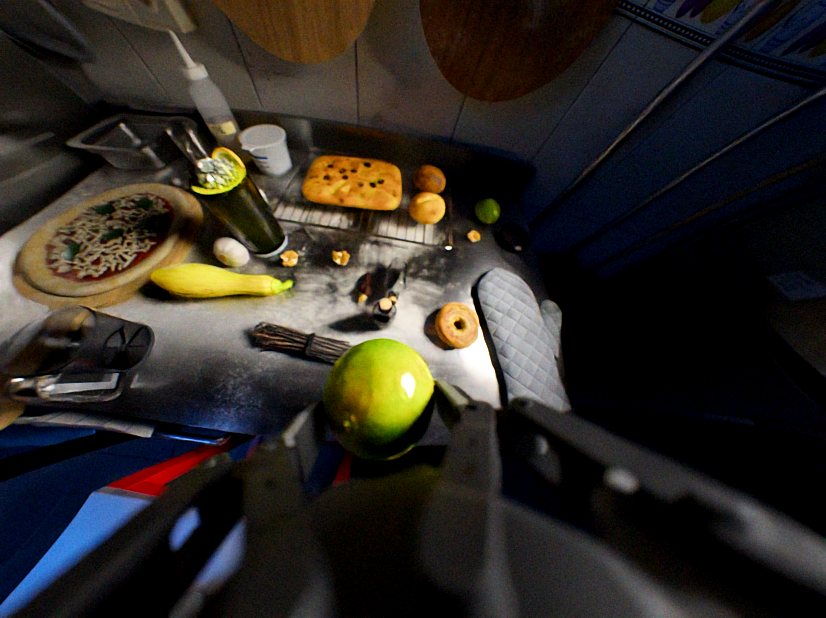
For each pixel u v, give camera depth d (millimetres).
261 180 437
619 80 326
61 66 345
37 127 317
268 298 328
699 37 268
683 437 1214
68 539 235
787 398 456
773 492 1147
